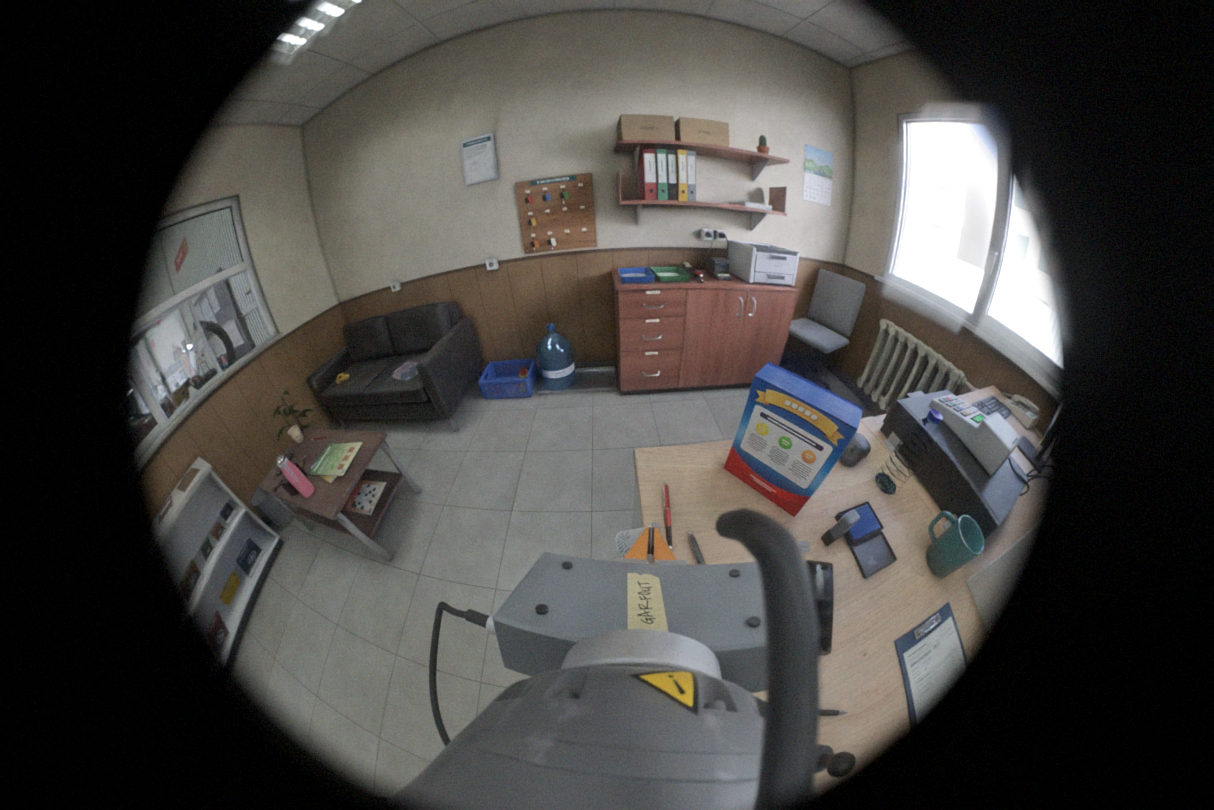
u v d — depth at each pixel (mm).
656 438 1571
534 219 1553
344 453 941
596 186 1472
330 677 380
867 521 295
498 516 1198
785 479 356
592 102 1140
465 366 1815
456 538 1087
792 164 1254
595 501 1255
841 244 1532
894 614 161
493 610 818
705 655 62
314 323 1540
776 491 378
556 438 1634
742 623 77
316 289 1520
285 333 1248
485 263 1744
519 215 1554
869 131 829
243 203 616
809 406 292
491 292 1873
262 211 804
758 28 636
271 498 875
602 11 708
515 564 995
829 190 1302
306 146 937
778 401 331
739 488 428
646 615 91
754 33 680
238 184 509
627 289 1453
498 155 1324
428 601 813
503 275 1804
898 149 684
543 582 116
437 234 1597
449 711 444
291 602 583
